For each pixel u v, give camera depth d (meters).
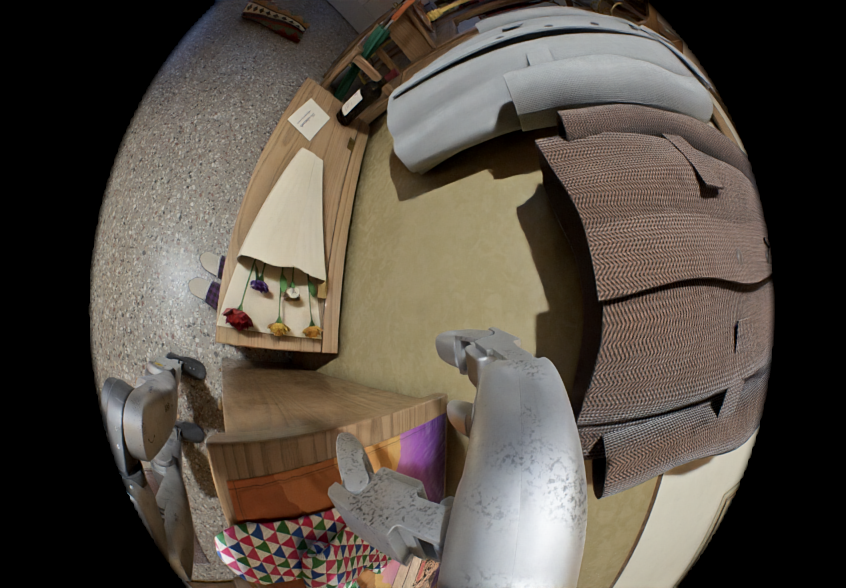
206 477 0.339
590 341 0.272
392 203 0.590
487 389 0.068
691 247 0.086
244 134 0.551
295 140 0.462
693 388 0.081
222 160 0.484
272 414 0.208
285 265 0.405
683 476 0.098
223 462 0.079
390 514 0.053
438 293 0.453
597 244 0.157
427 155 0.398
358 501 0.059
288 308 0.474
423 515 0.052
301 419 0.219
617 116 0.144
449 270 0.445
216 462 0.074
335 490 0.063
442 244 0.465
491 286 0.388
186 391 0.370
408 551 0.052
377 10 0.864
